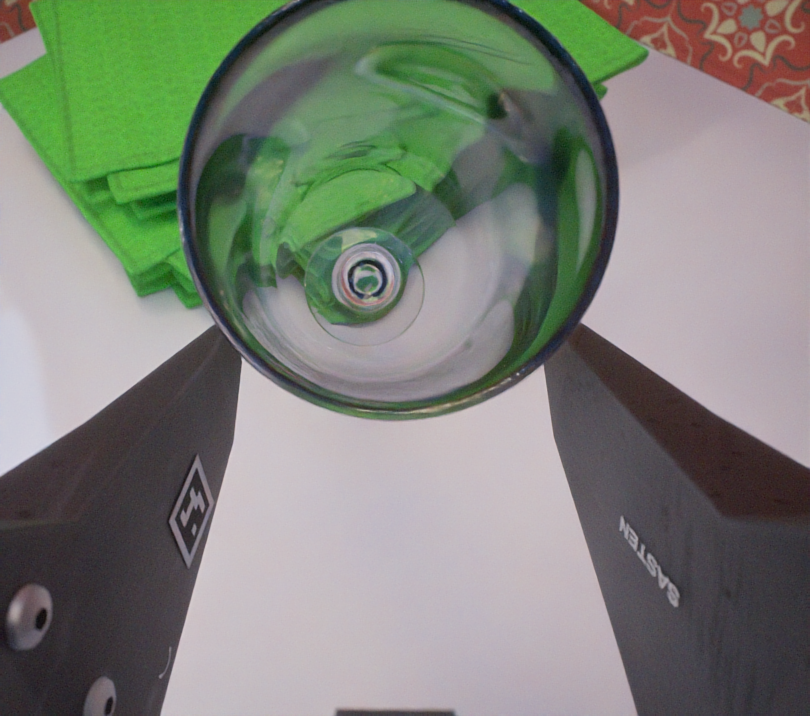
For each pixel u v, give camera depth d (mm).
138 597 92
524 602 323
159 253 374
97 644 83
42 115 423
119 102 387
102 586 83
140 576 92
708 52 544
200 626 316
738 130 515
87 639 81
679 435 85
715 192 477
